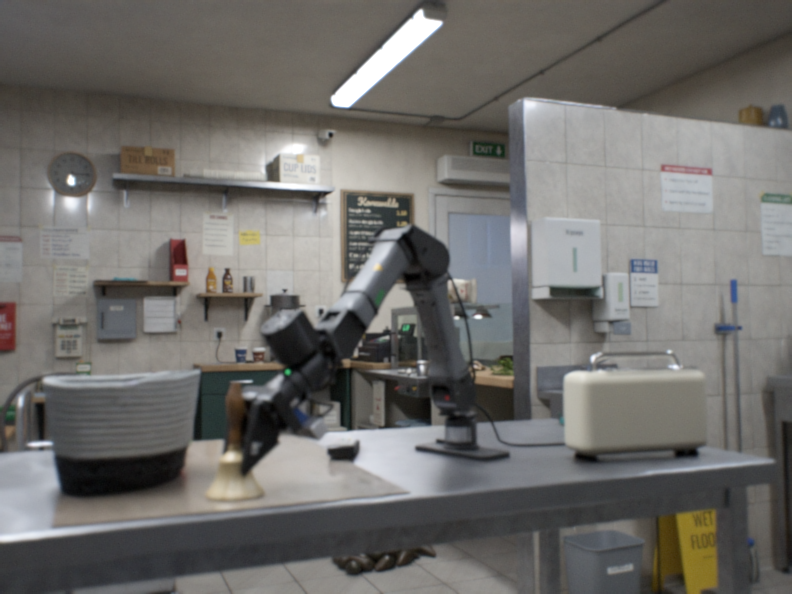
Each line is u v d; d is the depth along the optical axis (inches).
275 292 216.61
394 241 50.80
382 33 162.60
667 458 53.34
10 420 181.73
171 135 207.82
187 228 208.32
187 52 172.28
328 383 45.93
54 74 185.83
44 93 196.47
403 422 175.54
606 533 124.35
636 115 132.65
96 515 38.18
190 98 206.21
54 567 36.87
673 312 133.75
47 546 35.24
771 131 144.34
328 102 211.32
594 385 51.89
